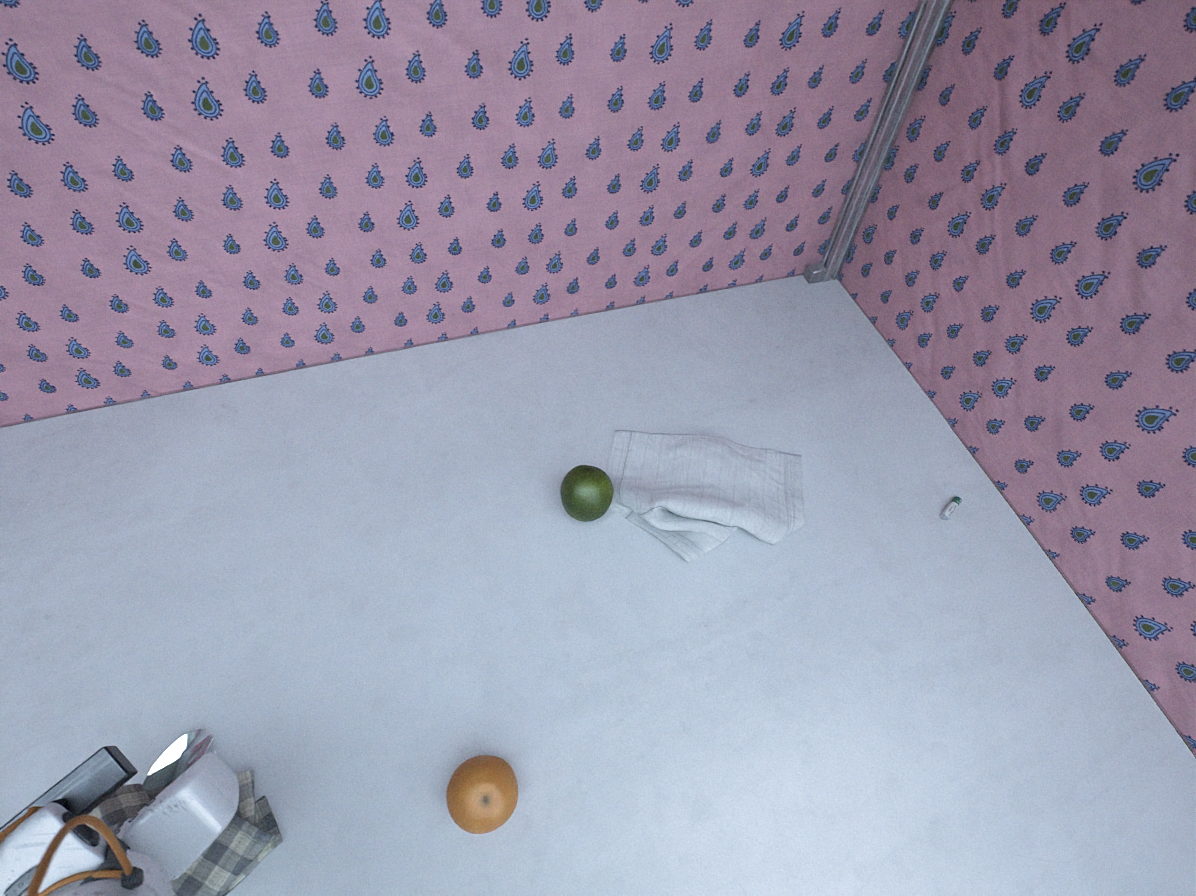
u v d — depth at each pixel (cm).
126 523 78.5
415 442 86.5
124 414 89.2
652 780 61.7
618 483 80.9
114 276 74.3
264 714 65.1
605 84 71.9
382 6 59.6
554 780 61.7
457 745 63.5
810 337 99.4
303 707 65.6
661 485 80.7
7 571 74.4
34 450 85.3
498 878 56.8
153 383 89.1
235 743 63.3
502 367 95.0
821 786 61.4
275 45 59.7
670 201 88.2
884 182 90.8
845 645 69.9
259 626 70.7
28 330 76.7
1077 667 68.4
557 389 92.4
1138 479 63.1
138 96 59.8
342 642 69.8
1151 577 63.8
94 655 68.5
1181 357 56.5
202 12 55.9
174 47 57.5
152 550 76.3
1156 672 65.4
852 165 91.6
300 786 61.1
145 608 71.8
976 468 84.4
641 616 71.8
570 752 63.2
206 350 87.1
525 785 61.4
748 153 85.1
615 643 69.9
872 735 64.2
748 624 71.3
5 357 78.8
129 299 77.3
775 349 97.7
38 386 83.9
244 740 63.5
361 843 58.3
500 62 66.8
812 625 71.3
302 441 86.5
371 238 80.0
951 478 83.4
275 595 73.0
